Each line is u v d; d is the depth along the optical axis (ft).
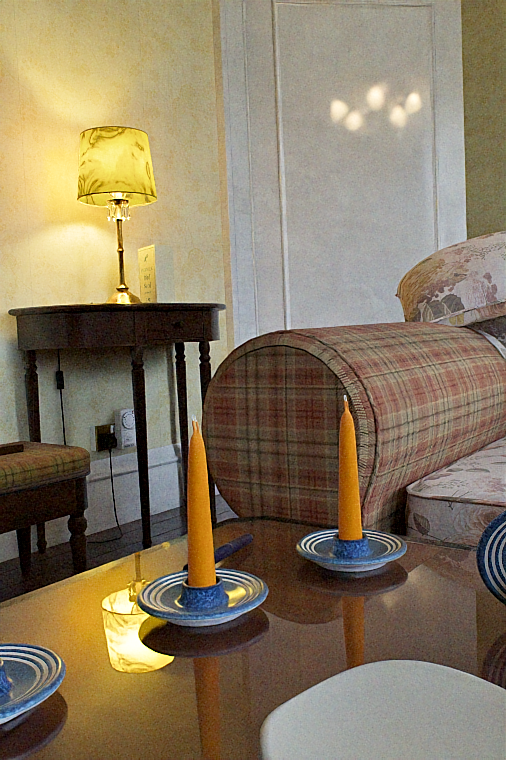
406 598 1.888
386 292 10.702
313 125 10.397
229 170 9.717
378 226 10.628
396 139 10.598
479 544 1.634
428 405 3.551
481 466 3.527
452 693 0.607
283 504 3.342
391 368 3.400
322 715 0.582
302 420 3.243
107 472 8.147
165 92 8.952
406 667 0.634
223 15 9.607
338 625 1.735
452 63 10.666
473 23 14.034
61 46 7.720
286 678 1.482
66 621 1.834
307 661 1.554
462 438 4.005
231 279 9.772
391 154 10.599
